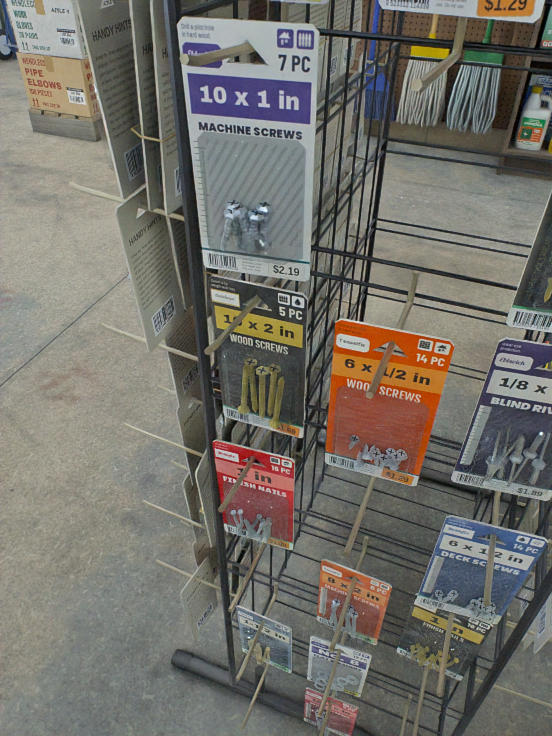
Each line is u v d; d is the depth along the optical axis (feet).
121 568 3.655
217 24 0.813
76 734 2.943
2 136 9.755
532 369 1.021
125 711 3.027
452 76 8.923
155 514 3.970
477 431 1.159
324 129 1.926
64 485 4.151
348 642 3.314
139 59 1.110
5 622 3.382
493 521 1.264
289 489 1.436
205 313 1.393
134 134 1.327
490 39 8.244
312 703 2.315
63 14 8.538
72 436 4.517
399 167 8.878
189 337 2.031
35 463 4.305
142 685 3.125
